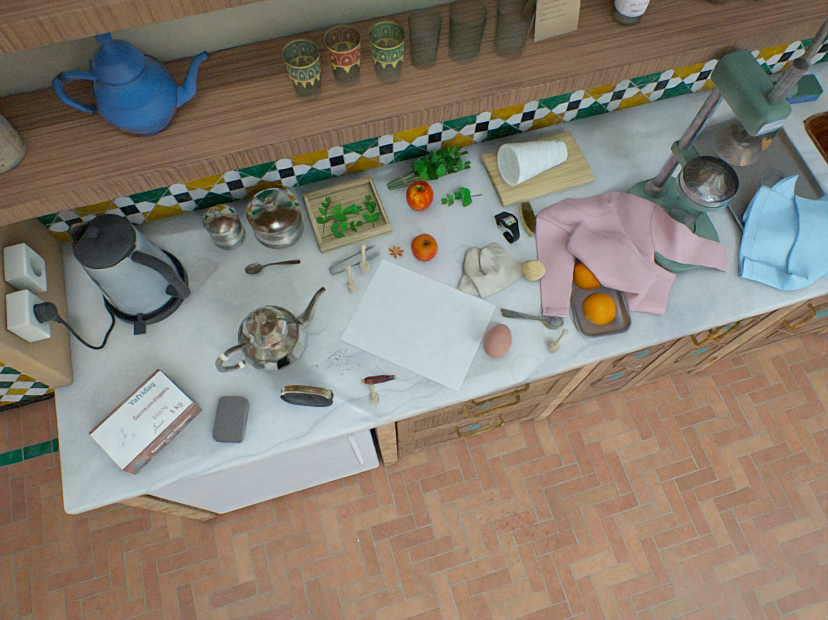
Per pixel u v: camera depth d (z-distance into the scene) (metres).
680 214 1.409
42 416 2.135
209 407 1.244
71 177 0.945
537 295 1.351
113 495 1.175
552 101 1.441
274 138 0.978
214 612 1.905
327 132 0.982
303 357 1.288
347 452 1.652
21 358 1.092
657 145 1.514
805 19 1.098
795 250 1.373
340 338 1.302
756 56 1.514
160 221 1.410
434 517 2.024
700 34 1.079
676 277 1.373
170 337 1.301
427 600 1.928
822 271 1.355
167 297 1.290
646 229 1.387
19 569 1.943
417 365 1.283
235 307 1.330
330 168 1.428
